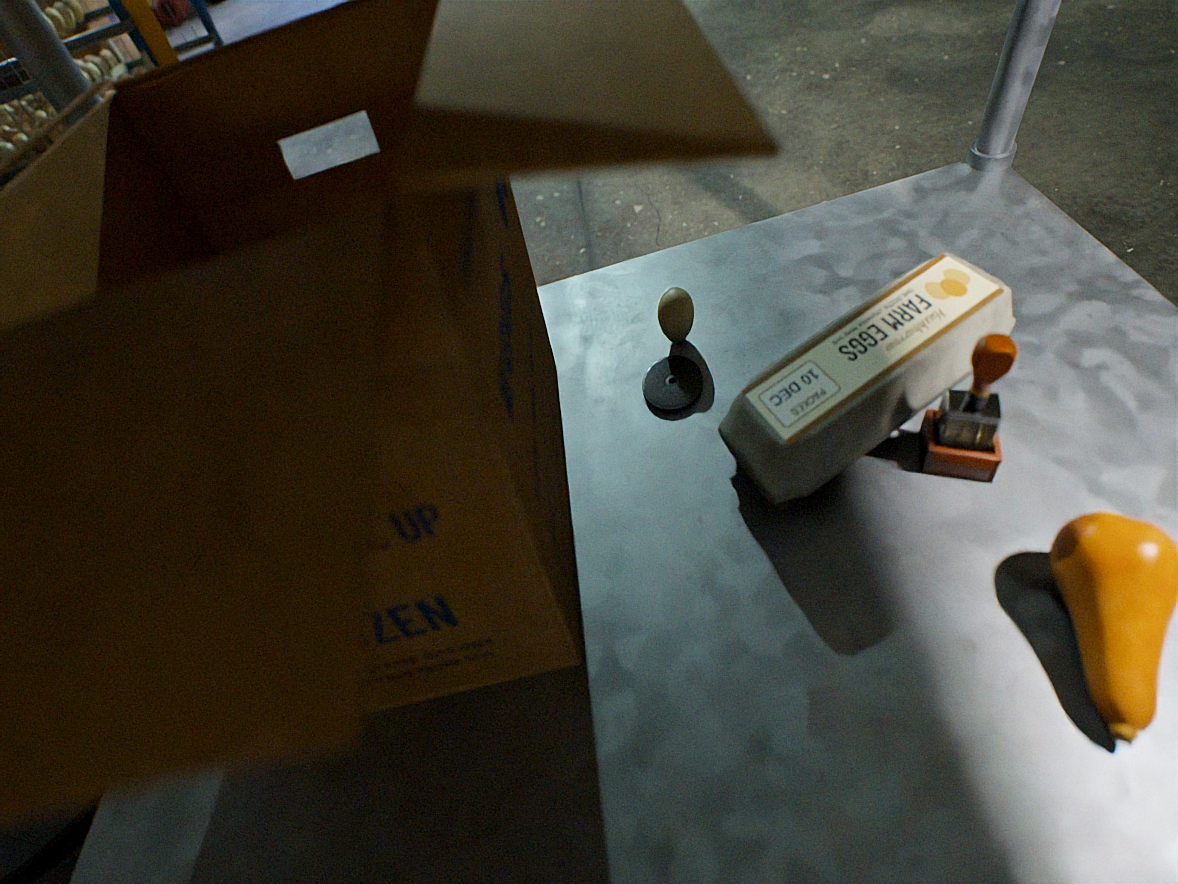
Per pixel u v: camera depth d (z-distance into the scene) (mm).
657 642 454
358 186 506
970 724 373
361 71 449
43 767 136
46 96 542
